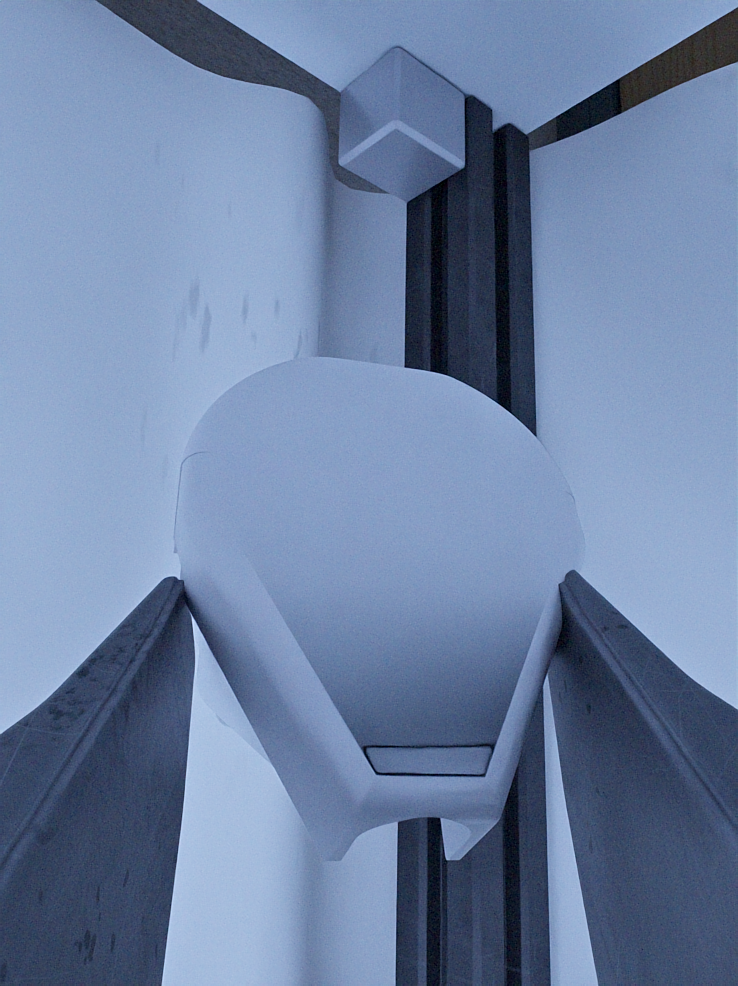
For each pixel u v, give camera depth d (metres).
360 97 0.241
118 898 0.073
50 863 0.060
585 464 0.243
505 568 0.095
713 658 0.207
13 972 0.054
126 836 0.076
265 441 0.098
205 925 0.199
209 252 0.234
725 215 0.229
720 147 0.234
